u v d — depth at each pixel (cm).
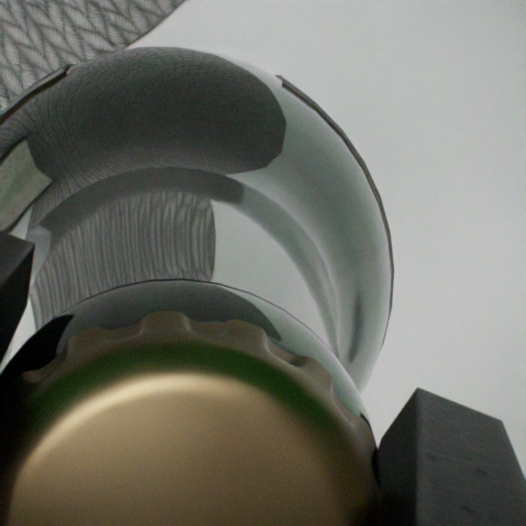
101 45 31.1
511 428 33.0
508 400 32.9
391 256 20.3
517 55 32.0
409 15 31.8
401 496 9.7
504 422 32.9
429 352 32.6
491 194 32.3
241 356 8.9
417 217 32.3
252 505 8.9
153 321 9.1
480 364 32.7
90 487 8.8
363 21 31.7
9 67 31.0
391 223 32.3
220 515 8.9
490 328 32.7
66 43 31.0
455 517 9.1
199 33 31.5
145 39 31.5
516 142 32.2
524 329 32.7
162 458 8.8
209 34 31.6
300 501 8.9
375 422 32.7
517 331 32.7
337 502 8.9
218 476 8.8
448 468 9.7
